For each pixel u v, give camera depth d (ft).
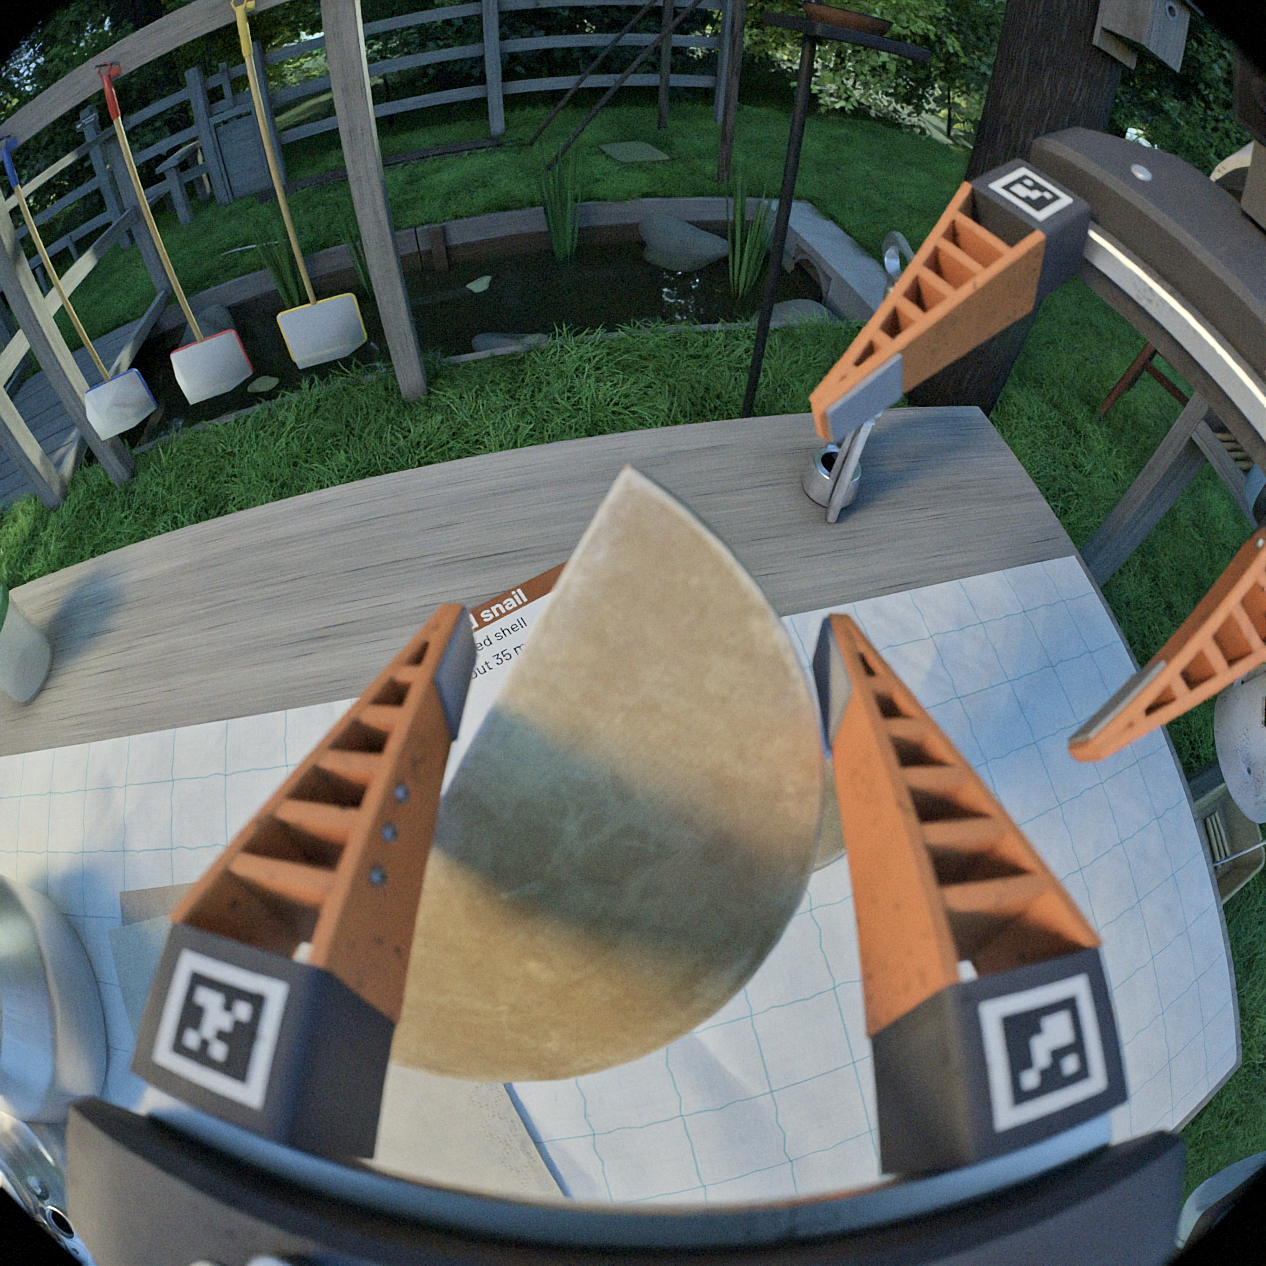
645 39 8.721
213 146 7.849
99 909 0.809
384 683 0.303
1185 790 0.976
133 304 7.017
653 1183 0.667
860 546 1.284
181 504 4.478
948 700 1.098
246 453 4.905
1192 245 0.235
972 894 0.200
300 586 1.205
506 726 0.316
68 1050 0.538
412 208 7.575
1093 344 6.334
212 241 7.750
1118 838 0.935
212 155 8.019
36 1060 0.458
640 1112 0.736
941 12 7.776
